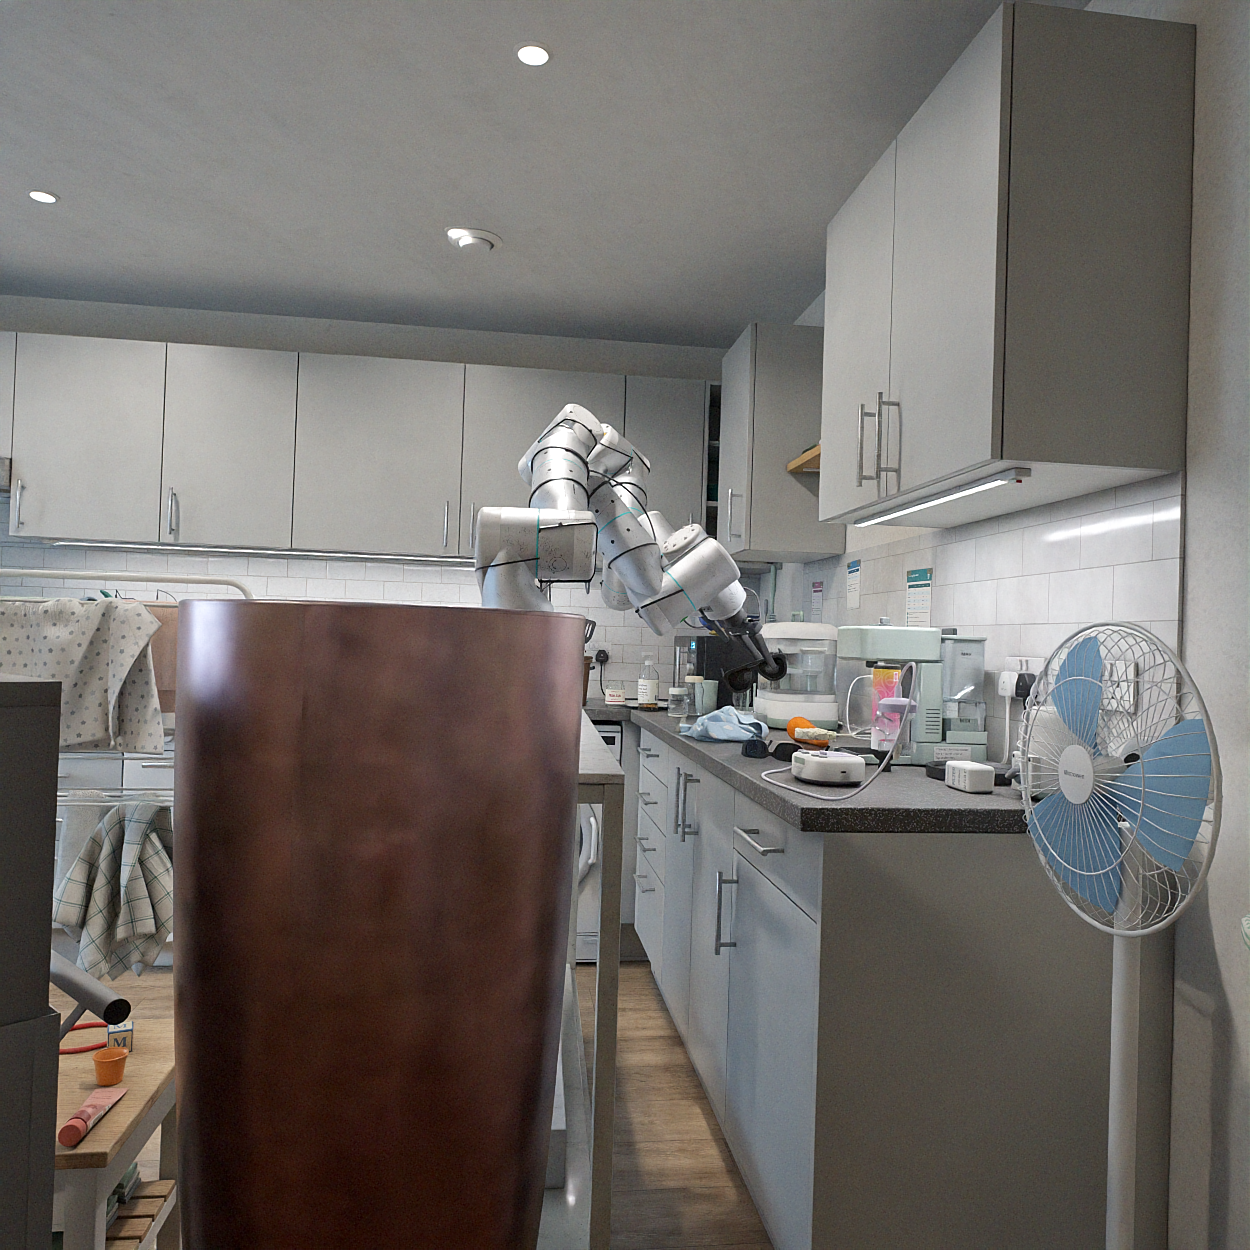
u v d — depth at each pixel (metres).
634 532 1.910
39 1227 0.963
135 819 2.045
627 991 3.132
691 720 2.965
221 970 0.898
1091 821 1.251
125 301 3.685
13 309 3.660
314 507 3.482
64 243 3.141
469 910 0.914
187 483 3.424
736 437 3.142
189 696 0.936
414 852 0.886
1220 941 1.417
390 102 2.245
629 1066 2.580
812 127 2.294
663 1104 2.374
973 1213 1.460
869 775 1.809
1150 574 1.583
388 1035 0.884
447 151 2.464
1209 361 1.480
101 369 3.388
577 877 2.737
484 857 0.922
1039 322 1.490
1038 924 1.479
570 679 1.025
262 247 3.122
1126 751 1.319
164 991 3.003
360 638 0.872
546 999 1.010
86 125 2.393
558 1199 1.582
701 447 3.679
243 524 3.448
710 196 2.665
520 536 1.581
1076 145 1.502
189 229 2.999
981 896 1.467
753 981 1.797
